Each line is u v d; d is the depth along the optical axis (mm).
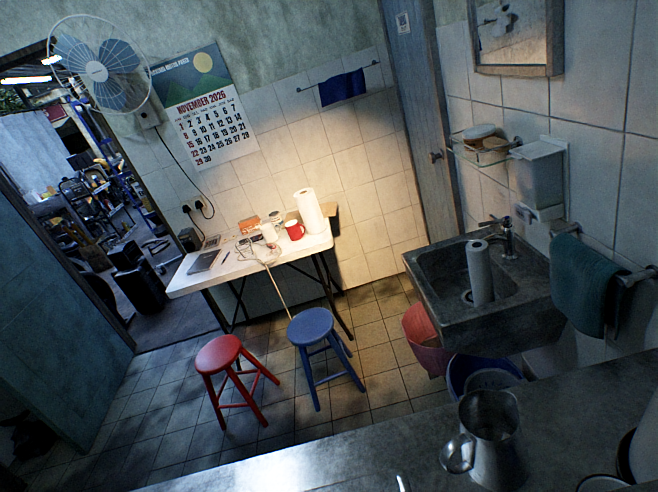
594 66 623
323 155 2136
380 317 2240
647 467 448
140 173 2107
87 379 2211
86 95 1896
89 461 1986
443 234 1979
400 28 1569
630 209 645
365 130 2084
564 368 1097
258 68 1894
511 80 885
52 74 7208
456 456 606
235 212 2266
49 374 1964
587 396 623
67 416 1981
